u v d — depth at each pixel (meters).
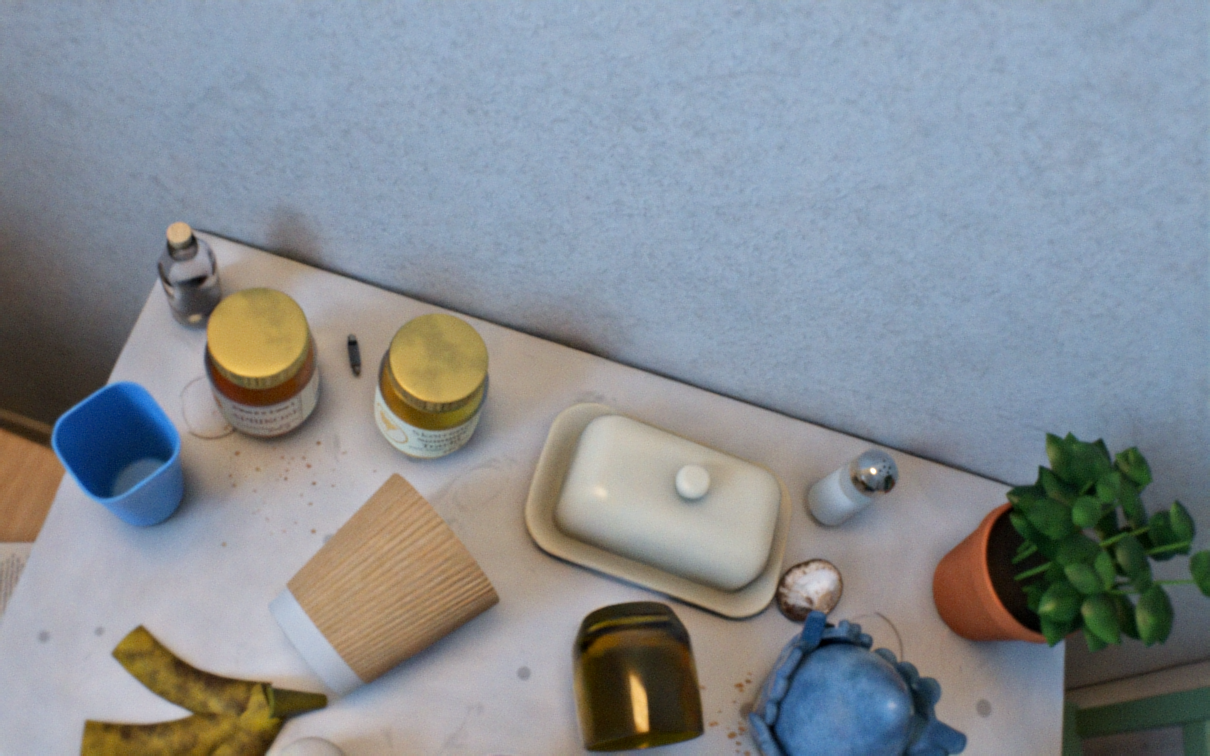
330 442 0.646
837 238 0.555
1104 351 0.591
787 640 0.667
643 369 0.745
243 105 0.560
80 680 0.540
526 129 0.530
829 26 0.422
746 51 0.447
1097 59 0.400
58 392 1.120
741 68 0.457
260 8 0.484
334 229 0.662
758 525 0.632
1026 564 0.652
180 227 0.576
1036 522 0.560
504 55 0.483
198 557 0.591
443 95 0.519
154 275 0.783
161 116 0.585
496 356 0.706
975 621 0.660
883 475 0.643
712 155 0.517
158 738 0.531
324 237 0.674
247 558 0.599
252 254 0.691
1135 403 0.635
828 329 0.641
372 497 0.569
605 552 0.654
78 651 0.546
